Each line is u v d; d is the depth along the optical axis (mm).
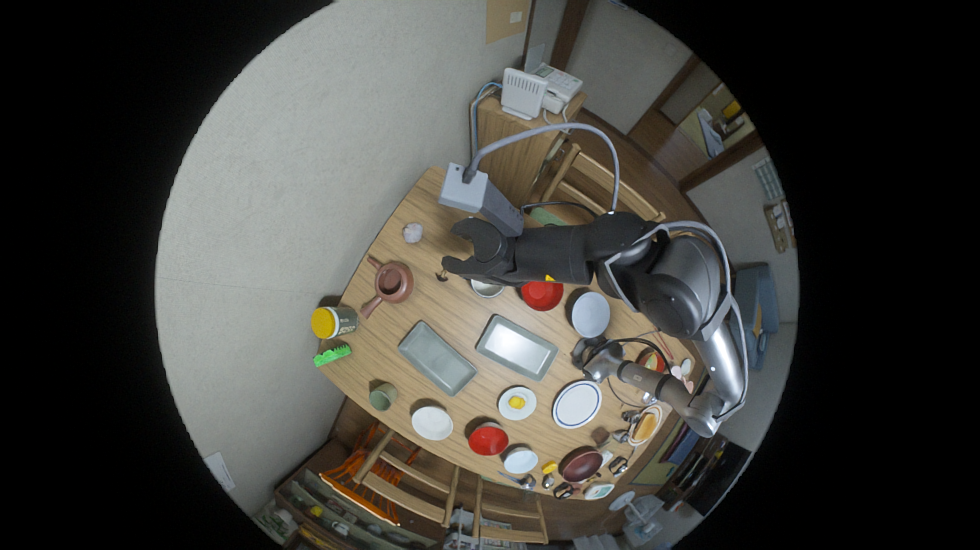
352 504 745
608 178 541
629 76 710
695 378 1244
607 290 197
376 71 235
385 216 668
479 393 581
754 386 734
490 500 1202
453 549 751
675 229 128
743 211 710
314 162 291
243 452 246
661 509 916
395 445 1237
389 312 594
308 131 226
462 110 599
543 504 1191
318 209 382
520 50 487
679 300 104
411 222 608
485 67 471
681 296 102
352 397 579
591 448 565
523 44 456
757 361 821
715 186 888
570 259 195
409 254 603
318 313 452
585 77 990
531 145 648
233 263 211
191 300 112
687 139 1407
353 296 597
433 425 558
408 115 425
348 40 118
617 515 1138
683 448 1046
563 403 571
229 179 127
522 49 487
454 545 715
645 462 1198
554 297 560
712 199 1024
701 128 1458
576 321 574
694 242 108
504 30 325
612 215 175
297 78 115
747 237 813
